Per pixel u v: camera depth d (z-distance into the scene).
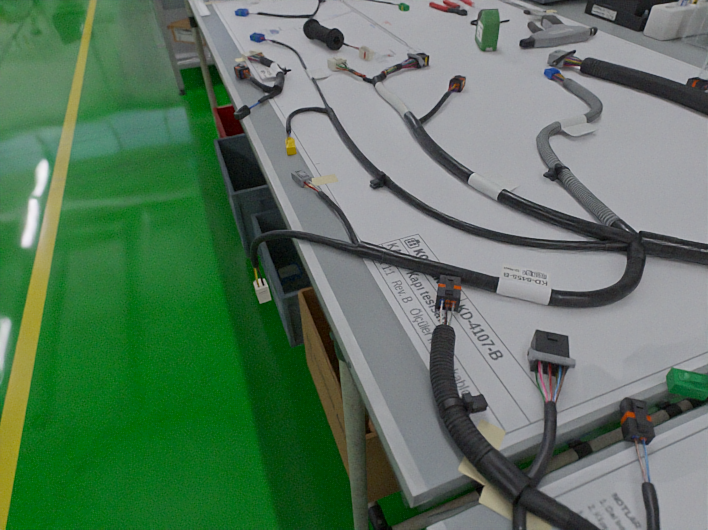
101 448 1.299
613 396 0.349
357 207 0.540
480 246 0.482
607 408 0.343
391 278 0.451
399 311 0.419
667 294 0.423
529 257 0.467
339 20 1.110
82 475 1.245
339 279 0.453
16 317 1.680
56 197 2.259
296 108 0.748
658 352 0.377
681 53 0.875
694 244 0.441
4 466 1.270
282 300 1.193
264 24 1.106
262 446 1.288
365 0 1.242
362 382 0.366
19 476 1.248
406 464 0.317
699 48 0.891
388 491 0.998
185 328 1.614
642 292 0.426
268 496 1.188
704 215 0.507
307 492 1.193
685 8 0.901
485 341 0.391
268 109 0.751
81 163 2.500
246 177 1.854
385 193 0.560
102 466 1.261
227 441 1.302
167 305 1.699
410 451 0.324
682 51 0.883
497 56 0.894
